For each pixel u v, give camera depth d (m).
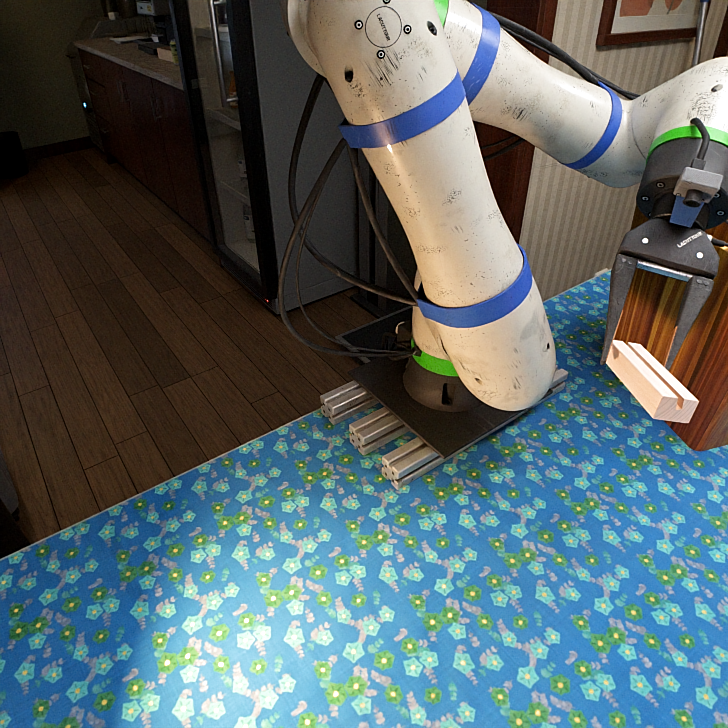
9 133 4.084
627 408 0.950
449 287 0.556
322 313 2.500
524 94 0.624
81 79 4.105
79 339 2.359
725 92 0.564
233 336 2.363
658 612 0.656
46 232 3.265
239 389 2.085
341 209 2.354
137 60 2.864
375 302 2.498
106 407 2.009
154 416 1.970
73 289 2.708
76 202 3.645
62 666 0.610
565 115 0.649
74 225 3.337
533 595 0.679
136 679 0.601
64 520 1.610
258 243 2.222
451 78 0.439
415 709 0.576
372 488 0.818
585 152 0.683
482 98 0.616
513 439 0.895
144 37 3.583
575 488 0.813
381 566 0.715
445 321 0.592
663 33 1.552
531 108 0.638
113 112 3.572
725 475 0.825
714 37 1.771
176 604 0.673
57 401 2.038
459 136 0.462
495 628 0.647
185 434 1.897
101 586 0.692
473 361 0.616
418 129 0.443
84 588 0.689
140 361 2.229
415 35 0.403
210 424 1.936
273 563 0.720
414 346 0.856
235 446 1.851
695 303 0.544
